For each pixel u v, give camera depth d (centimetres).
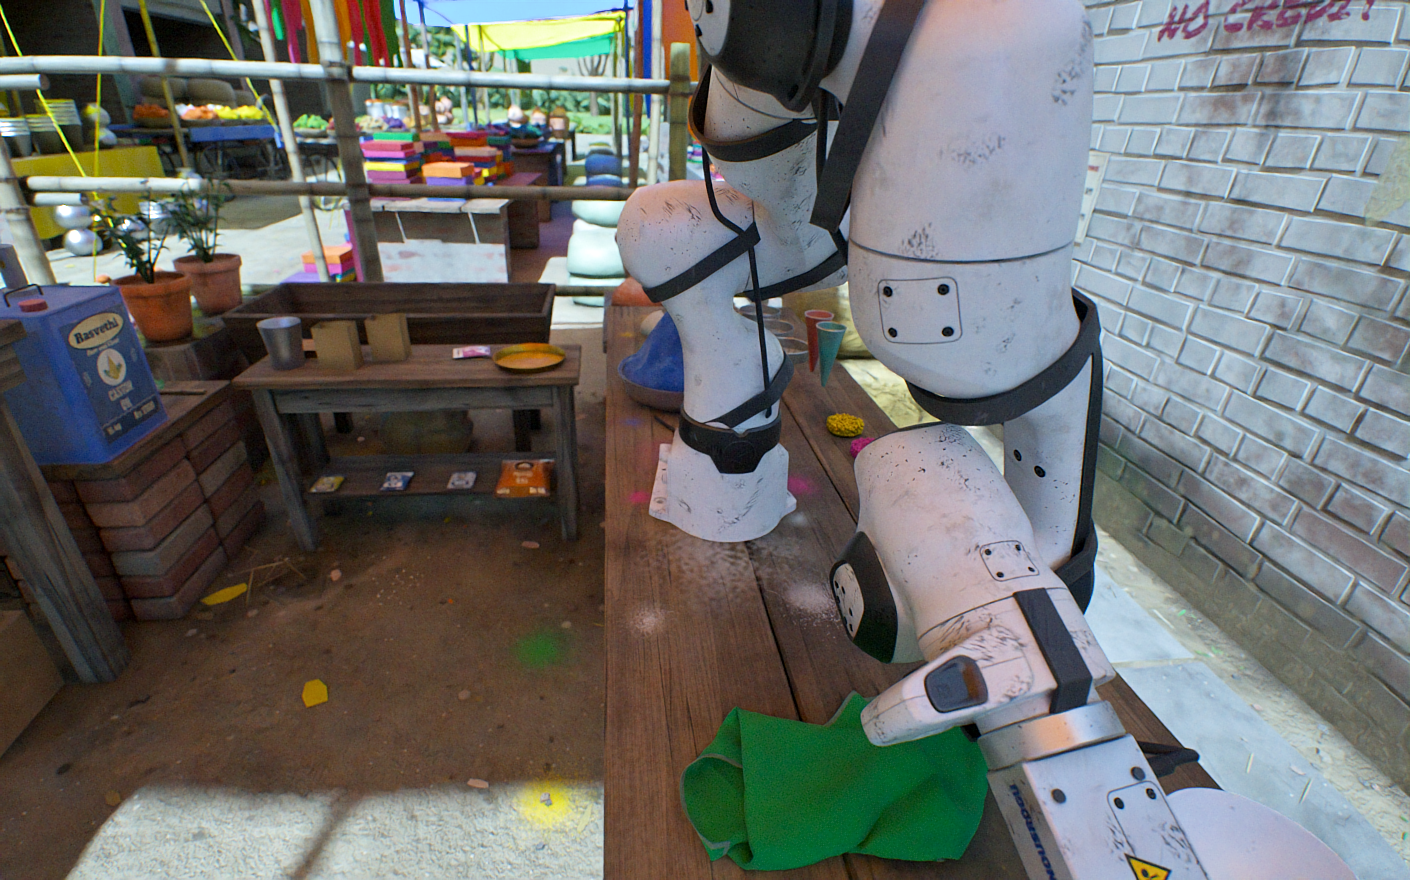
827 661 58.6
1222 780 131.8
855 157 30.0
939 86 26.2
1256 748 139.0
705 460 71.8
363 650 155.2
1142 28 193.5
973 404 34.0
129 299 187.2
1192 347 178.8
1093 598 181.9
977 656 31.4
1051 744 30.0
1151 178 191.4
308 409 169.4
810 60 29.6
